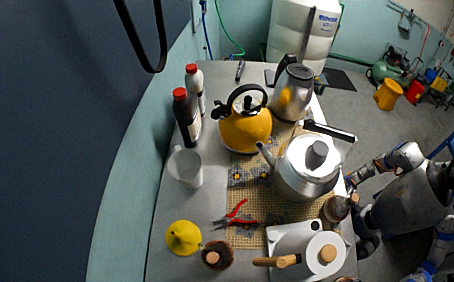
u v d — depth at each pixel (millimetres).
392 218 409
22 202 99
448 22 1208
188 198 534
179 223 468
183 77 828
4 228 65
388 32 1924
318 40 1588
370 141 1753
